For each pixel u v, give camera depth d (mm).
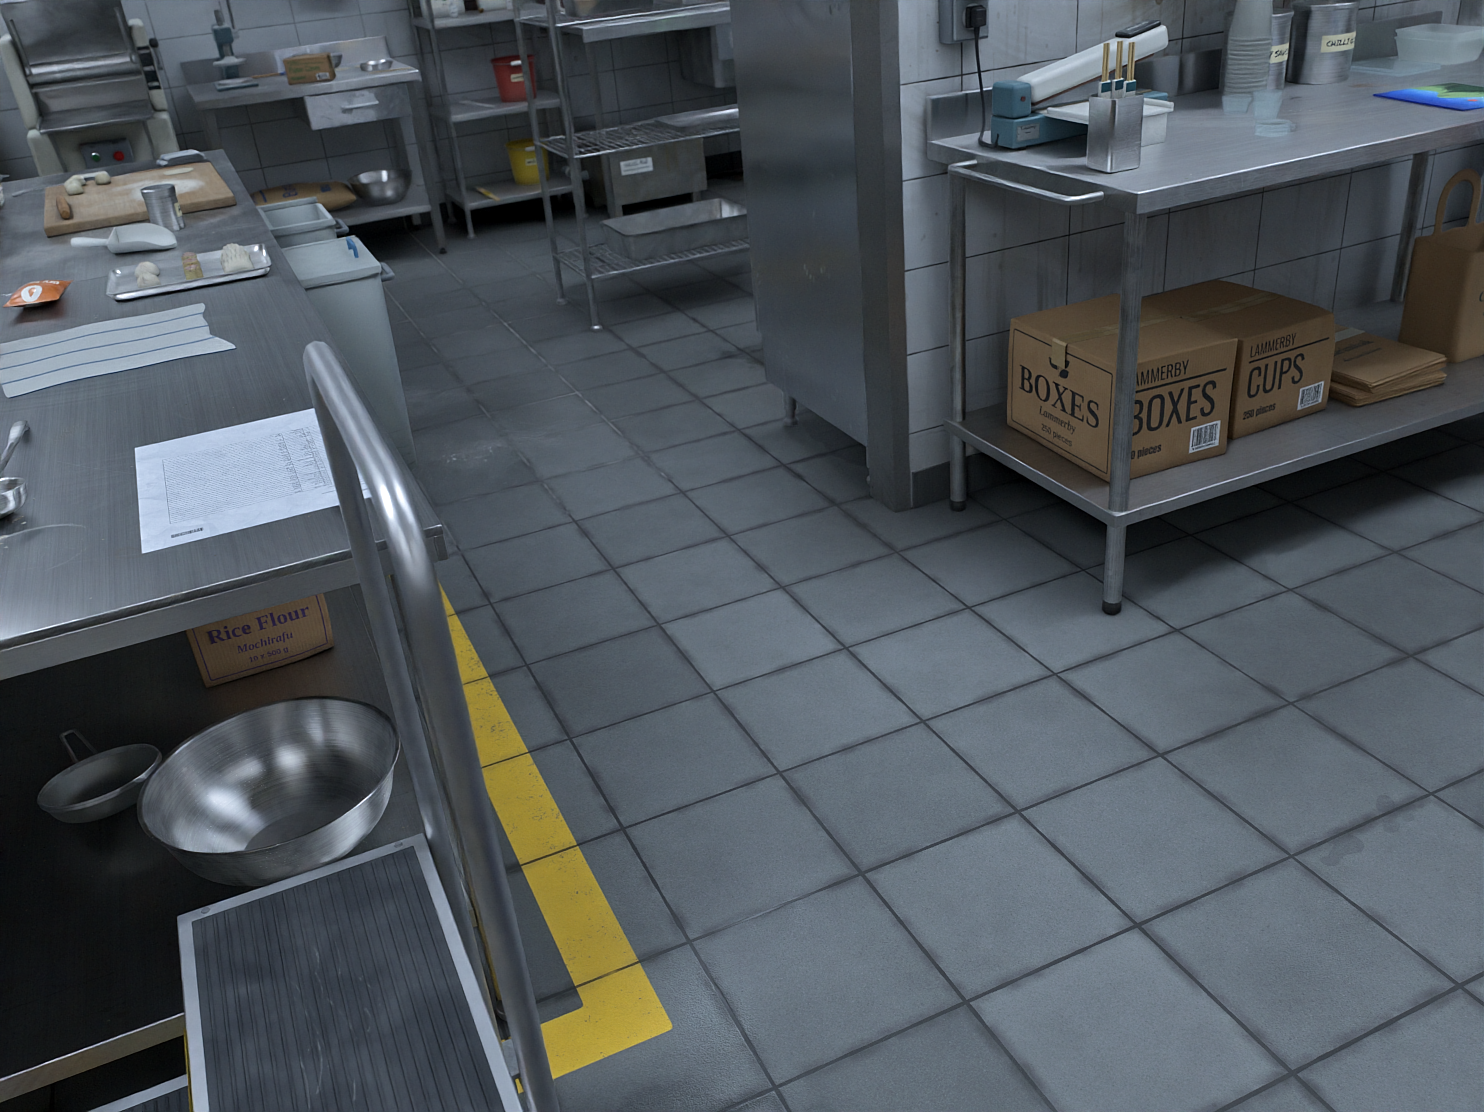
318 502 1524
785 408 3671
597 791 2272
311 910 1341
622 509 3292
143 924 1748
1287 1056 1661
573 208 6468
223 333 2191
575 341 4555
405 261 5799
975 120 2751
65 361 2123
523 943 1958
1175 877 1962
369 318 3130
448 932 1301
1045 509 3087
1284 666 2428
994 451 2859
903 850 2069
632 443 3676
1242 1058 1664
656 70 6573
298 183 5840
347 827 1720
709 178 6828
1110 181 2271
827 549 3003
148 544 1460
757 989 1837
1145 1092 1631
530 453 3676
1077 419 2683
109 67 5217
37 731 2199
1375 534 2842
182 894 1796
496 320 4865
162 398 1914
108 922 1758
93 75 5215
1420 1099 1589
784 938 1921
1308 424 2816
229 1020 1218
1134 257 2281
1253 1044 1681
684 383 4078
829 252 3084
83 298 2488
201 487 1596
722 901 2001
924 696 2443
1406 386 2901
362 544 1252
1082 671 2471
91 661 2396
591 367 4292
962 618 2680
